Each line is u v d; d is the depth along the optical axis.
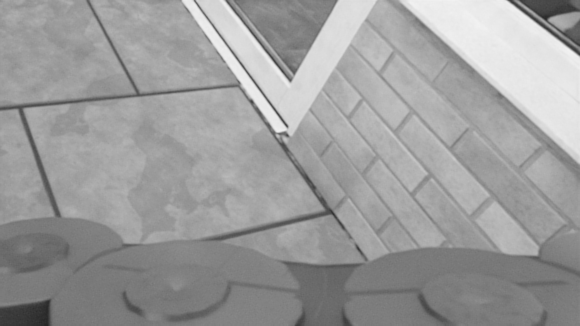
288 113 1.699
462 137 1.186
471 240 1.177
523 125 1.081
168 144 1.529
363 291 0.052
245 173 1.523
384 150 1.349
